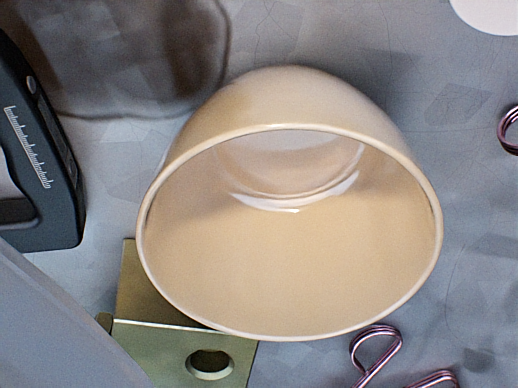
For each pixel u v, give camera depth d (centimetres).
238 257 45.6
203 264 44.4
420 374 56.6
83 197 47.4
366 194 45.4
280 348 55.2
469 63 43.3
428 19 41.9
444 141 46.0
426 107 44.8
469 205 48.5
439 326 54.1
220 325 43.4
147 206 38.9
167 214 43.0
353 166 45.6
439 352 55.4
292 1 41.3
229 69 43.4
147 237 40.8
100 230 49.5
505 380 57.0
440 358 55.7
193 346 47.1
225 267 45.1
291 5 41.4
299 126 36.5
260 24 42.0
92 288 52.1
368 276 44.3
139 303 46.9
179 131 39.8
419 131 45.6
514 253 50.6
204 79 43.7
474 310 53.3
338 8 41.5
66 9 41.4
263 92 38.6
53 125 45.0
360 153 45.1
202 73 43.5
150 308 46.8
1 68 41.0
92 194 48.0
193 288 43.5
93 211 48.7
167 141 45.9
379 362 54.9
